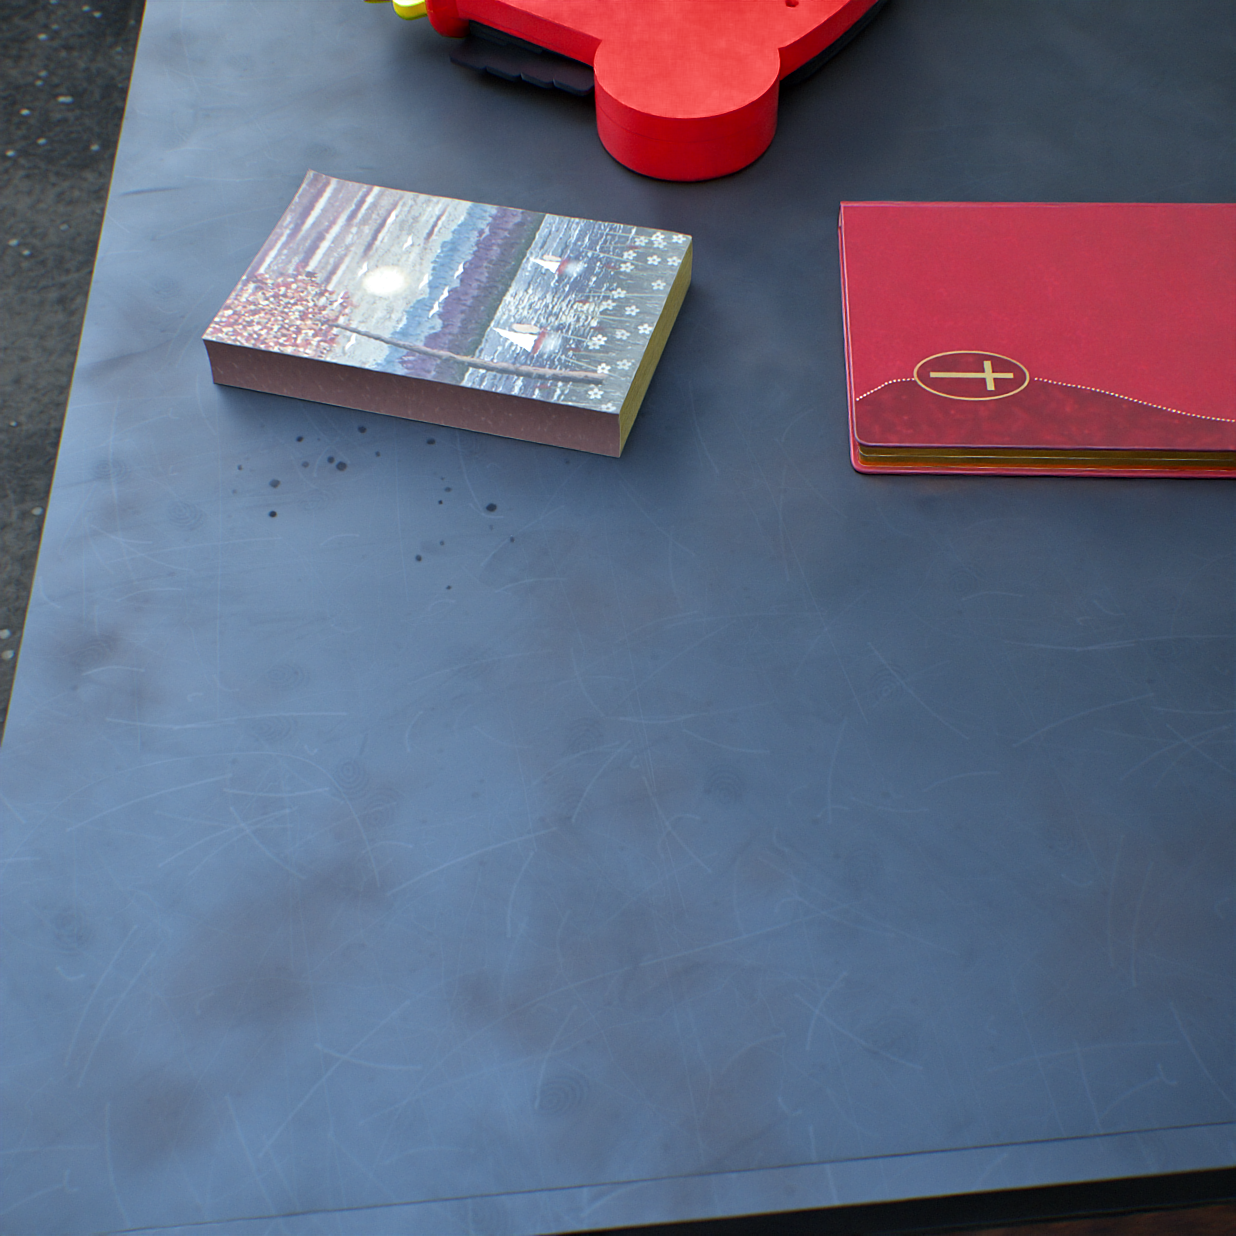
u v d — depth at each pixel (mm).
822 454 598
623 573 564
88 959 474
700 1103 442
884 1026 455
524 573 565
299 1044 455
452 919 479
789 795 504
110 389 630
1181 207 661
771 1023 456
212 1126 441
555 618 552
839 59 764
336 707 530
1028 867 486
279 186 711
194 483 597
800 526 576
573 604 555
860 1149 433
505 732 522
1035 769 508
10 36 2129
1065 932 472
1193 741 513
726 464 596
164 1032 459
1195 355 604
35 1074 452
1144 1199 416
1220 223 654
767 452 600
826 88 749
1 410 1673
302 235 653
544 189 705
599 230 650
